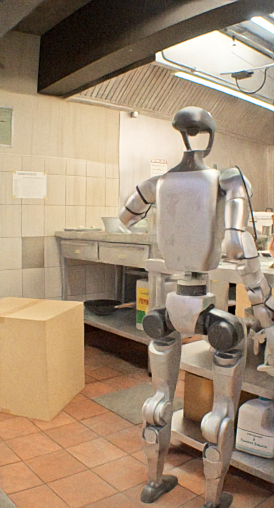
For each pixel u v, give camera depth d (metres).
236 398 1.258
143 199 1.339
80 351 2.439
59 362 2.147
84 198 3.675
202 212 1.175
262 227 4.296
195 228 1.192
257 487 1.437
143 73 3.492
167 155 4.230
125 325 3.088
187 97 3.953
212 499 1.264
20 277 3.354
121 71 2.816
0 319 2.047
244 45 3.104
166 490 1.436
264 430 1.416
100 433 1.928
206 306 1.229
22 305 2.334
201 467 1.616
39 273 3.458
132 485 1.492
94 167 3.713
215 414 1.252
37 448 1.752
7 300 2.474
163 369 1.370
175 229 1.232
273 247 1.360
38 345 2.006
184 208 1.205
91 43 2.655
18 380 2.054
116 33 2.437
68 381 2.267
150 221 2.728
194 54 2.751
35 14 2.820
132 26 2.314
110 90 3.502
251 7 1.769
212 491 1.262
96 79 3.056
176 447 1.795
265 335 1.118
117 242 3.146
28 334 2.014
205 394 1.707
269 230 4.276
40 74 3.243
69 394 2.282
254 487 1.439
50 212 3.479
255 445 1.439
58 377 2.136
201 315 1.224
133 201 1.392
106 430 1.960
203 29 2.091
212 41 2.861
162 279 1.701
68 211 3.586
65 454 1.715
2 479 1.474
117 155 3.858
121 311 3.577
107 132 3.768
